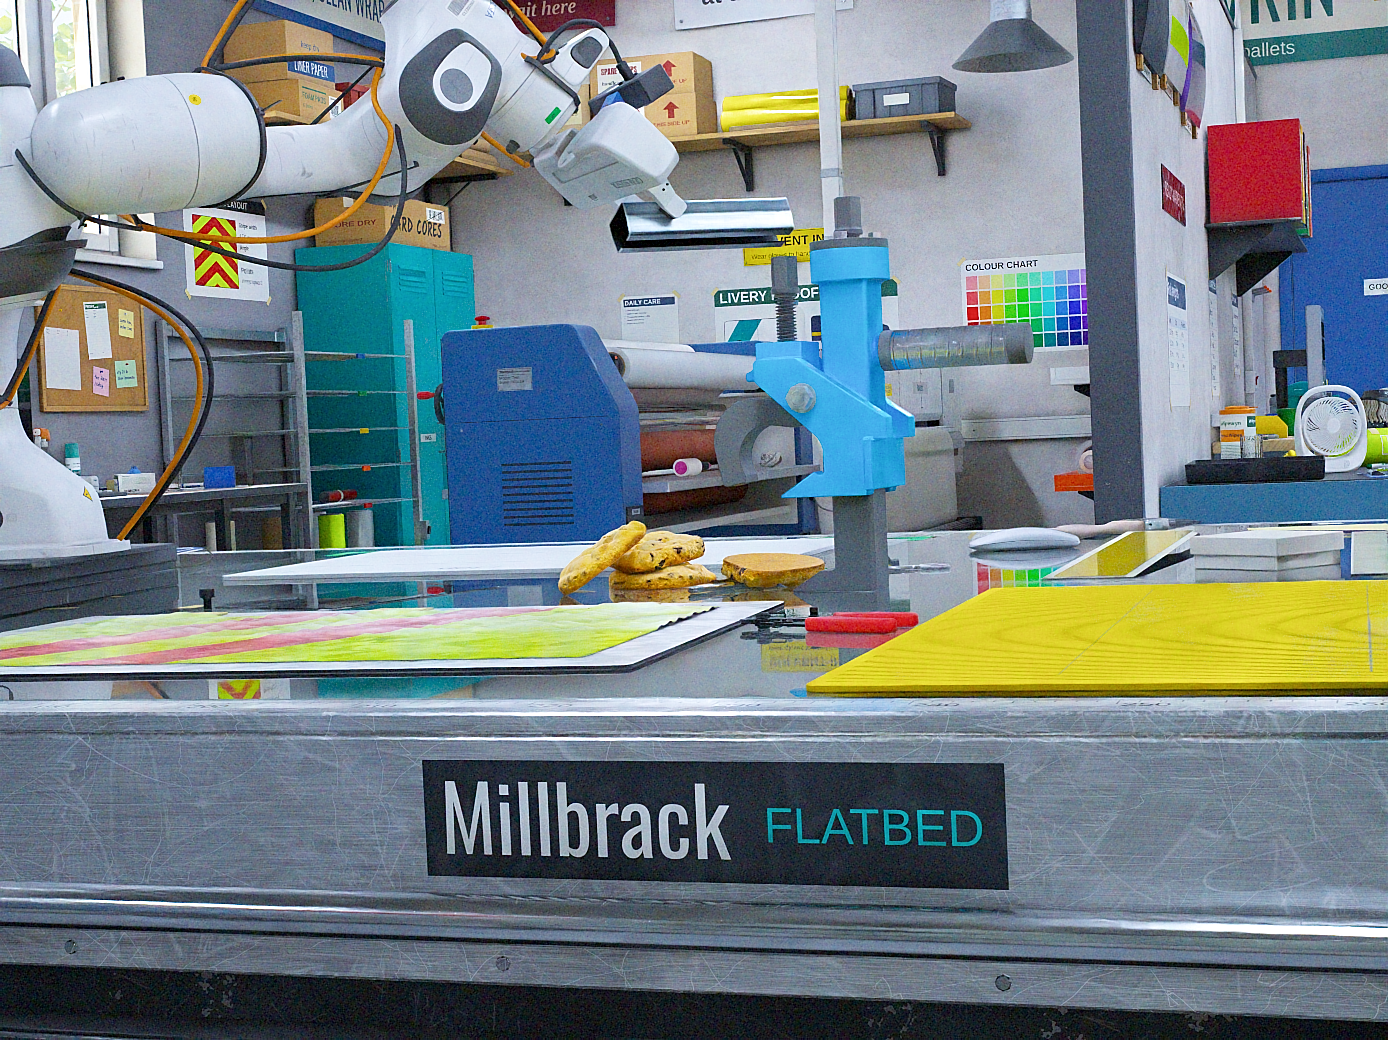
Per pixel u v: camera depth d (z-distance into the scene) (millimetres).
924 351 1733
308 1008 1207
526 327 5730
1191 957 954
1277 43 9742
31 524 2007
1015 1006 1000
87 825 1175
